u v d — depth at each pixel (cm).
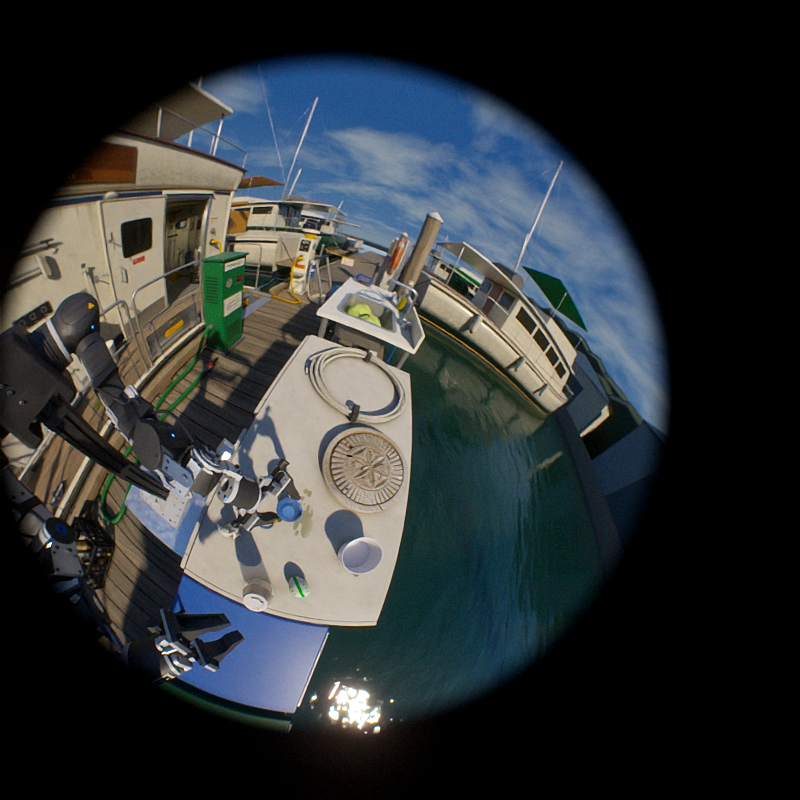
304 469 46.1
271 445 47.8
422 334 79.3
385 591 26.1
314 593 24.4
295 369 67.8
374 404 66.7
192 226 203.7
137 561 32.3
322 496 42.5
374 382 74.2
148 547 44.8
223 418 130.7
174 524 41.7
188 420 118.6
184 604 13.7
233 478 23.4
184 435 23.9
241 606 21.3
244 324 211.8
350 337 100.6
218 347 168.1
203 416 125.5
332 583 27.1
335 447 50.5
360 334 97.4
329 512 40.1
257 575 24.6
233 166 103.5
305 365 70.5
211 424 123.9
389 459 51.1
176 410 119.3
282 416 54.4
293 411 56.5
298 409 57.4
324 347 80.5
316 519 38.2
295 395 60.5
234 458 42.4
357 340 100.7
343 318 85.9
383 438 55.8
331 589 25.8
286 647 13.4
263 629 17.0
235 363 168.3
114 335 116.2
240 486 23.4
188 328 178.7
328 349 80.3
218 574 21.3
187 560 20.6
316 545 33.7
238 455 43.3
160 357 144.6
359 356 80.0
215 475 19.5
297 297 294.5
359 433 55.3
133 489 40.6
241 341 191.1
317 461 48.4
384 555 34.0
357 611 21.4
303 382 64.9
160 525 38.3
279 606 19.8
